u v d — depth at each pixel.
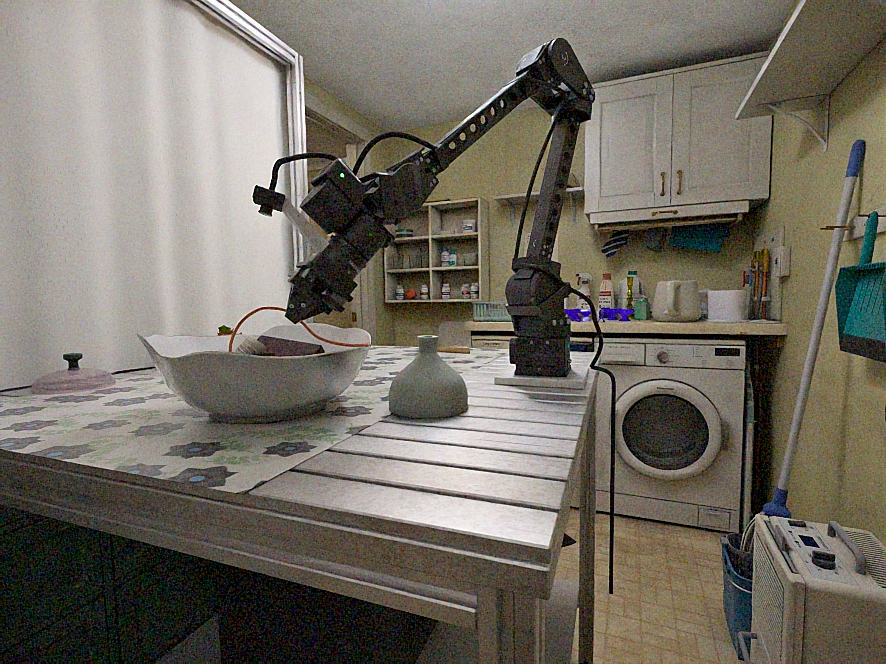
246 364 0.485
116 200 1.010
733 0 1.757
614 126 2.265
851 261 1.275
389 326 3.151
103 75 0.979
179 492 0.395
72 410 0.651
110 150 0.996
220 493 0.377
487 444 0.473
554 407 0.625
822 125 1.488
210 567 1.308
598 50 2.100
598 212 2.343
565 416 0.578
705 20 1.883
